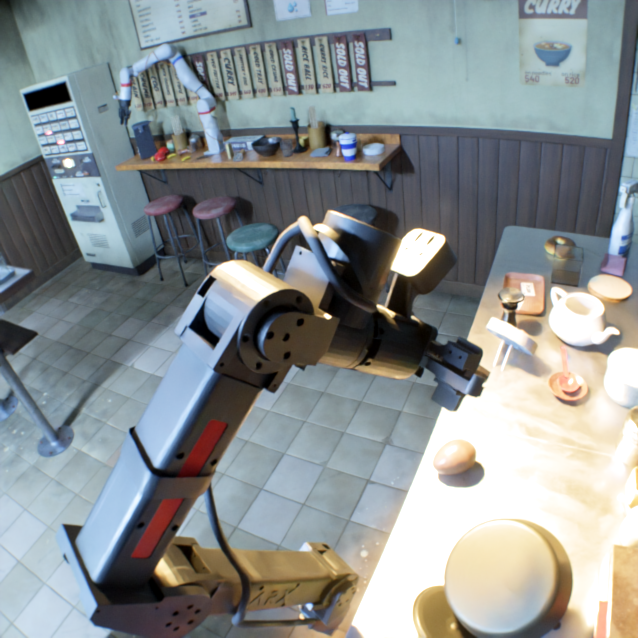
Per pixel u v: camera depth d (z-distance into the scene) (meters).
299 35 2.284
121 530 0.292
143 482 0.289
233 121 2.792
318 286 0.332
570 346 0.984
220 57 2.533
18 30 3.036
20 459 2.179
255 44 2.397
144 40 2.660
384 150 2.342
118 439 2.233
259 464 2.021
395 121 2.369
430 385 2.270
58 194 3.409
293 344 0.307
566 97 1.917
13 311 3.482
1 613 1.513
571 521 0.667
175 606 0.327
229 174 3.058
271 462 2.023
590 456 0.755
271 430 2.172
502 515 0.700
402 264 0.393
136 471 0.297
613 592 0.508
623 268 1.170
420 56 2.104
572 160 2.077
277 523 1.776
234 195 3.149
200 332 0.322
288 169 2.839
